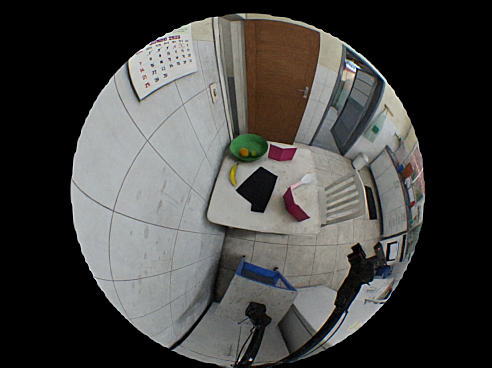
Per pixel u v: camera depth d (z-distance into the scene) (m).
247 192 0.648
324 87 0.750
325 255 1.028
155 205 0.260
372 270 0.107
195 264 0.528
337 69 0.382
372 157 1.304
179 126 0.297
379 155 1.108
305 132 1.569
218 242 0.985
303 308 0.438
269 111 1.265
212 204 0.626
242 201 0.630
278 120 1.371
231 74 0.885
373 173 1.376
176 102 0.234
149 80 0.086
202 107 0.386
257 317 0.274
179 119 0.283
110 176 0.098
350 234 1.091
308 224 0.559
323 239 1.121
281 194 0.642
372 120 0.689
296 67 0.583
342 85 1.854
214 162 0.674
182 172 0.382
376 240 0.924
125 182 0.146
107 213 0.090
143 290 0.127
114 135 0.082
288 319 0.440
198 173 0.506
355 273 0.164
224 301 0.427
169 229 0.329
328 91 0.775
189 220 0.471
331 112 2.737
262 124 1.498
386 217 0.861
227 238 1.190
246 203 0.625
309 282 0.899
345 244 1.043
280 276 0.767
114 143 0.090
